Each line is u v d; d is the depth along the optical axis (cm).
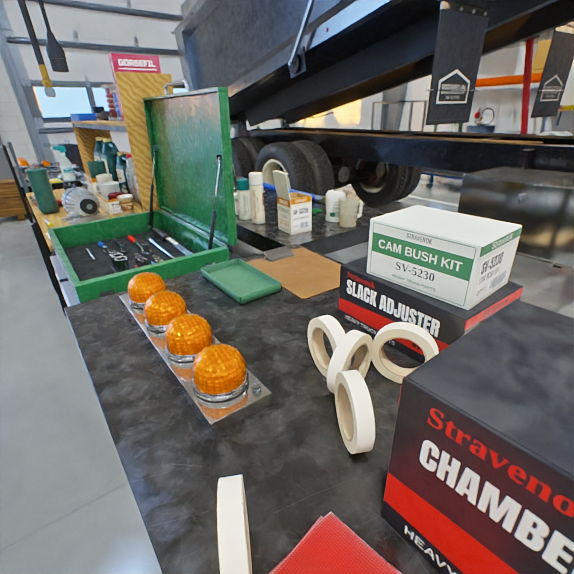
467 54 277.1
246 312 89.0
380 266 72.8
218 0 454.4
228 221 128.9
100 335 81.4
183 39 542.0
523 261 362.8
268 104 542.9
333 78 429.6
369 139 417.2
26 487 155.4
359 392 47.6
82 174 348.1
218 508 33.7
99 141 291.9
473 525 32.4
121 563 128.1
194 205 155.0
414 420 34.3
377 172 511.8
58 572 126.5
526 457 26.3
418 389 32.7
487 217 264.8
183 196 162.6
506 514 29.2
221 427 55.6
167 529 43.0
